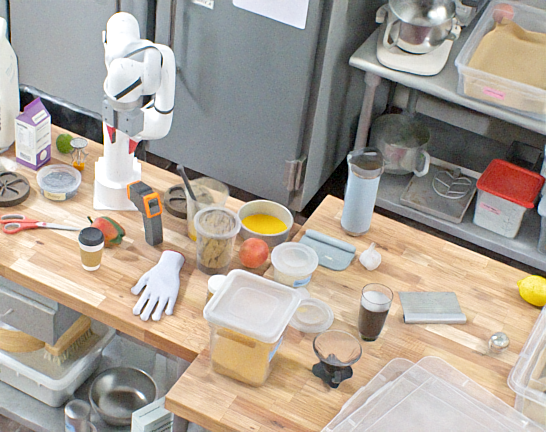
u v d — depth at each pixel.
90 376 3.502
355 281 3.002
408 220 4.706
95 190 3.159
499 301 3.004
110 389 3.444
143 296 2.881
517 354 2.858
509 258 4.590
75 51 4.425
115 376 3.444
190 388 2.653
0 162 3.256
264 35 3.979
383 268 3.054
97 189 3.140
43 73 4.564
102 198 3.139
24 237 3.022
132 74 2.652
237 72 4.119
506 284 3.059
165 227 3.117
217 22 4.042
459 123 4.977
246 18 3.976
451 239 4.645
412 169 4.455
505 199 4.178
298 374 2.724
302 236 3.120
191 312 2.874
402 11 4.111
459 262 3.108
